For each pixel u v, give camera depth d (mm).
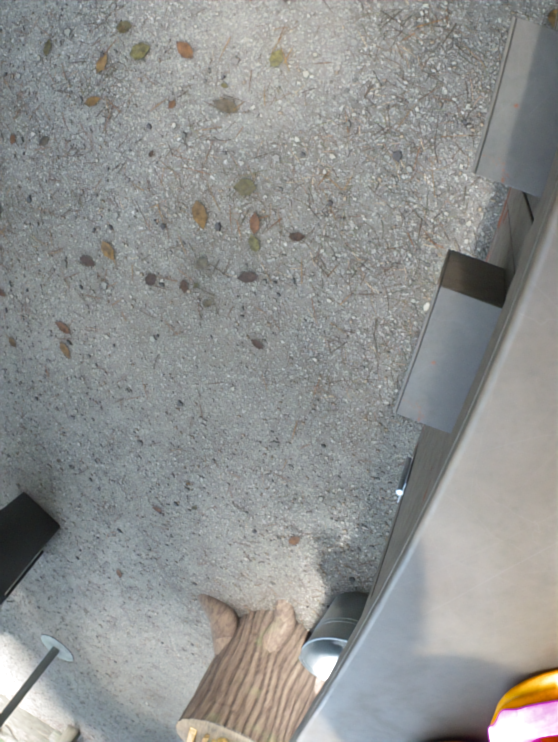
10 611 2769
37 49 1193
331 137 1085
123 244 1375
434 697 315
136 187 1292
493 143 420
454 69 934
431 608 277
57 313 1570
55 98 1246
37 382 1741
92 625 2426
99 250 1415
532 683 264
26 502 2051
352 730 367
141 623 2232
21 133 1327
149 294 1424
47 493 2018
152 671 2442
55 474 1937
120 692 2744
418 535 258
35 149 1333
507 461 223
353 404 1363
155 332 1473
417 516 277
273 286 1292
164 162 1237
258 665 1688
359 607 1599
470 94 947
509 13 840
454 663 293
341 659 354
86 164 1307
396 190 1092
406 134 1028
